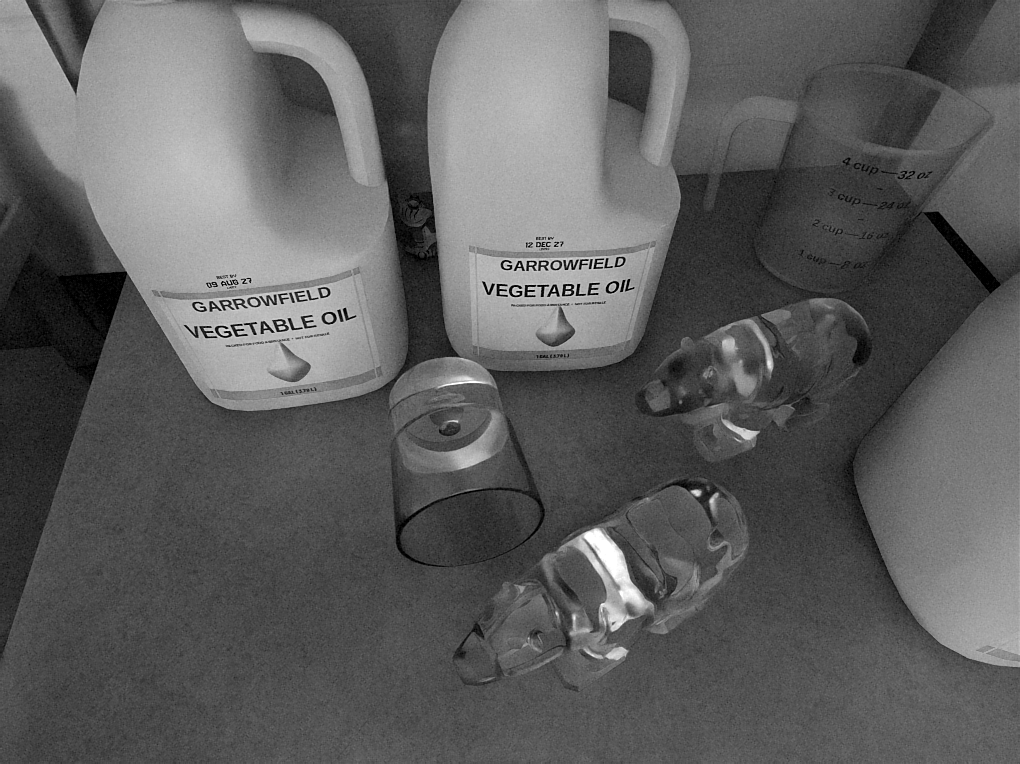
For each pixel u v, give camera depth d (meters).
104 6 0.289
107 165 0.295
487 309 0.404
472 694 0.333
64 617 0.353
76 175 0.572
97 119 0.290
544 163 0.325
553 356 0.440
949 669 0.344
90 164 0.299
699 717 0.328
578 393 0.452
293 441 0.424
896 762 0.317
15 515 0.603
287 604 0.359
